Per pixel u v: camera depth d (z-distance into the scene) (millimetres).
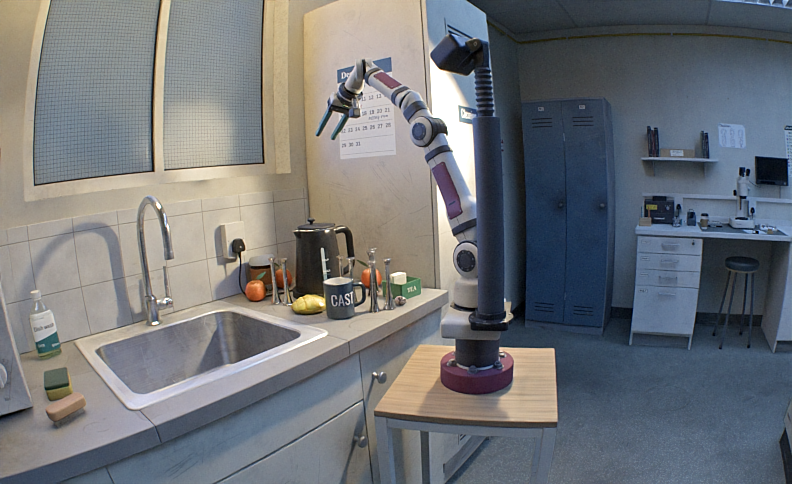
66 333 875
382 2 1346
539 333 3260
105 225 991
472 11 1540
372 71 1054
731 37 2394
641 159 3099
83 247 932
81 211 931
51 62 849
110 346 906
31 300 785
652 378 2252
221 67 1398
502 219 806
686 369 2255
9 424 439
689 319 2495
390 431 879
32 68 782
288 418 855
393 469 894
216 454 695
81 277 926
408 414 838
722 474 1211
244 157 1527
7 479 308
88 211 950
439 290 1362
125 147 1125
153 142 1204
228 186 1360
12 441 397
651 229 2611
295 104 1579
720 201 2738
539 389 890
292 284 1515
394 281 1303
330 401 964
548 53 3391
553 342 3052
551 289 3244
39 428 466
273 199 1512
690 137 2817
